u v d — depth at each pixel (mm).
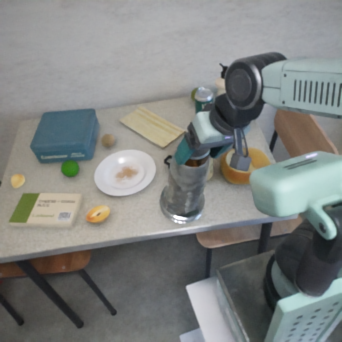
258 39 1209
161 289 1577
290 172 318
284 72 409
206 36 1178
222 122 530
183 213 814
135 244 1751
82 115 1191
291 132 1200
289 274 593
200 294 943
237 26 1165
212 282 962
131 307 1536
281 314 388
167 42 1178
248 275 718
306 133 1105
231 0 1099
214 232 1238
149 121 1240
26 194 1037
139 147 1161
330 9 1160
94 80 1256
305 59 421
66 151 1109
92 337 1469
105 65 1217
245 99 468
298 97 404
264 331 642
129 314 1516
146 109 1289
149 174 1046
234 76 471
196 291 949
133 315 1512
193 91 1258
